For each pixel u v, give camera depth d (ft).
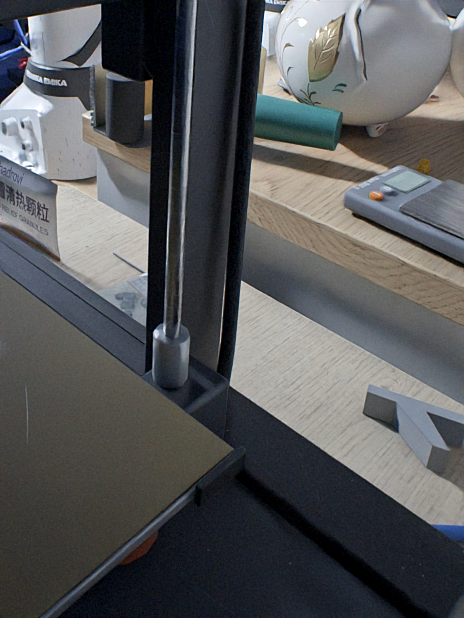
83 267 1.868
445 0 3.519
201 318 1.131
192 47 0.816
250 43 0.939
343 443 1.355
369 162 1.973
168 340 0.996
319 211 1.713
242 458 0.867
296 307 1.849
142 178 2.163
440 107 2.383
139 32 0.918
